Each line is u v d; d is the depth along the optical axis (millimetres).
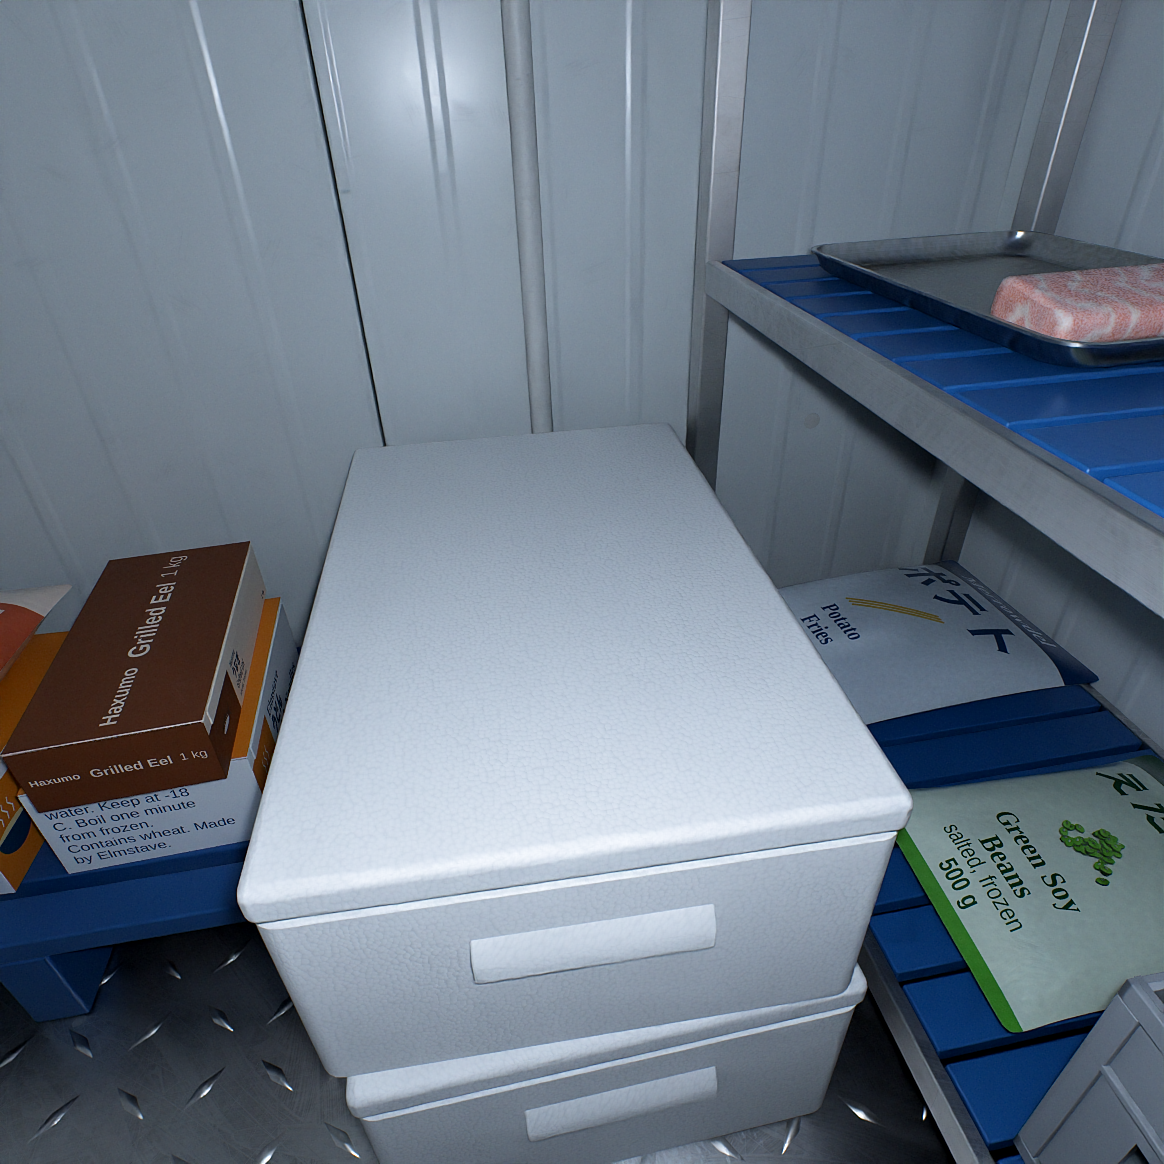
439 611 561
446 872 378
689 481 728
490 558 621
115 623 726
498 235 799
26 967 662
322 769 433
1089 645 823
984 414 396
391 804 410
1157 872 554
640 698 474
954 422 401
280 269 780
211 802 689
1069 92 724
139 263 755
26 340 775
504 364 876
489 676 497
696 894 418
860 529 1100
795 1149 606
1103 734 763
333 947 398
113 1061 679
